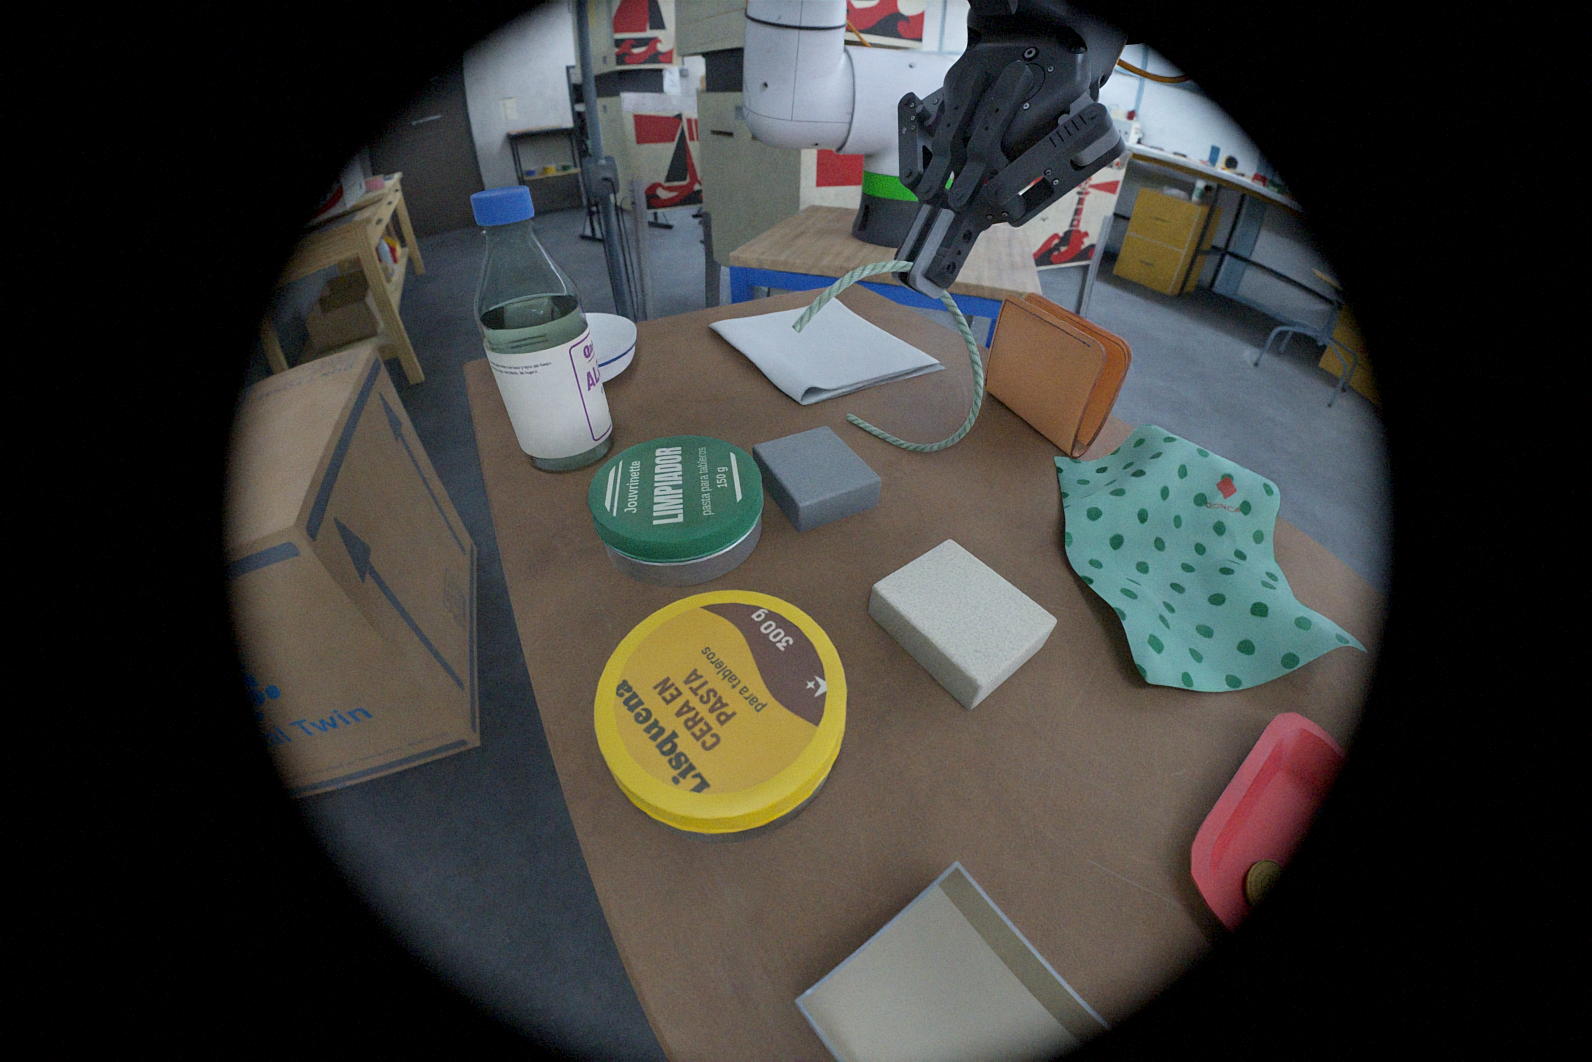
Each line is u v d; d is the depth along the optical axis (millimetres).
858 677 223
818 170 1053
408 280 3242
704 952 147
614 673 182
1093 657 232
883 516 302
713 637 195
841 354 452
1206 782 187
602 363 376
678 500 254
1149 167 3676
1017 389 374
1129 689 220
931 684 221
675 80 4669
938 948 148
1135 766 193
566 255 3540
